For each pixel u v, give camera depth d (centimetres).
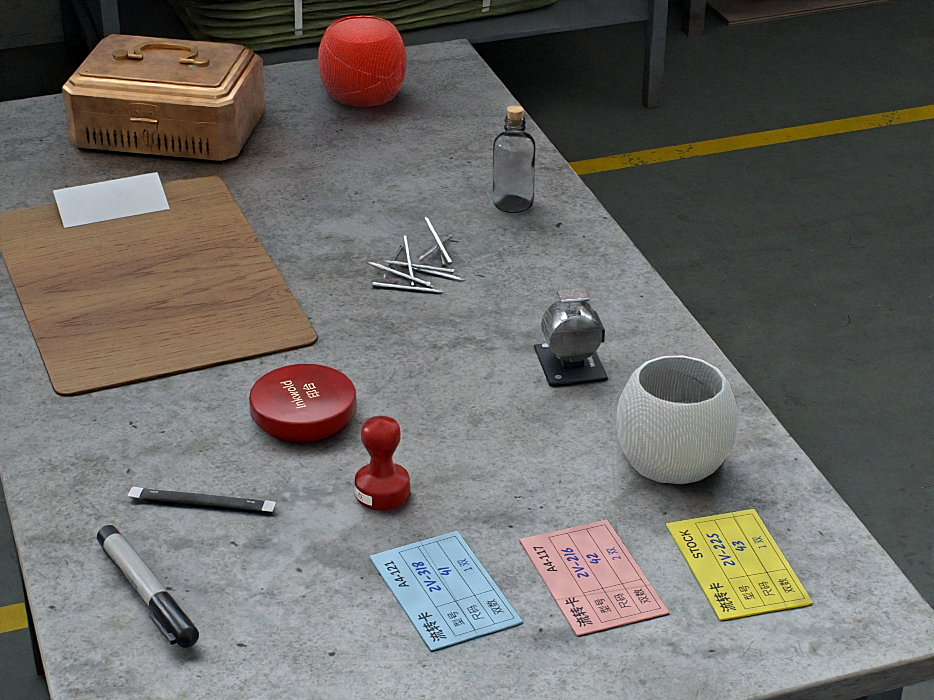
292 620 132.7
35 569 137.1
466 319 165.2
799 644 130.9
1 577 251.3
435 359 160.0
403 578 136.2
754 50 390.5
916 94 373.8
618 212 333.9
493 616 132.8
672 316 165.8
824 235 327.6
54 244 174.9
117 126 188.5
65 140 192.8
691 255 321.7
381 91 198.0
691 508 143.4
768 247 324.1
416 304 167.2
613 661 129.4
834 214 333.8
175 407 154.0
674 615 133.3
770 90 375.0
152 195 181.0
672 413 141.9
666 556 138.7
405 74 206.2
